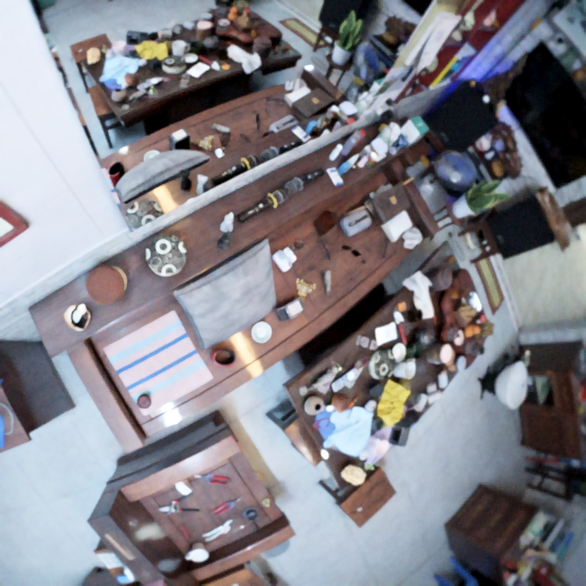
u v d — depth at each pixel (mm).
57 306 1180
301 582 1370
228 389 1420
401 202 1448
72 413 1755
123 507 1091
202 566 1082
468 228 1825
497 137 1327
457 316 1202
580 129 612
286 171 1295
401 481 1546
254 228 1238
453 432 1597
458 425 1607
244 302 1243
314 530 1507
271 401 1761
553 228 962
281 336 1470
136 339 1477
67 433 1724
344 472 1092
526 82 852
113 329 1348
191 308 1204
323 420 1204
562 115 700
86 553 1490
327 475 1618
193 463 1230
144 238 1235
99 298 1050
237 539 1212
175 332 1482
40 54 321
